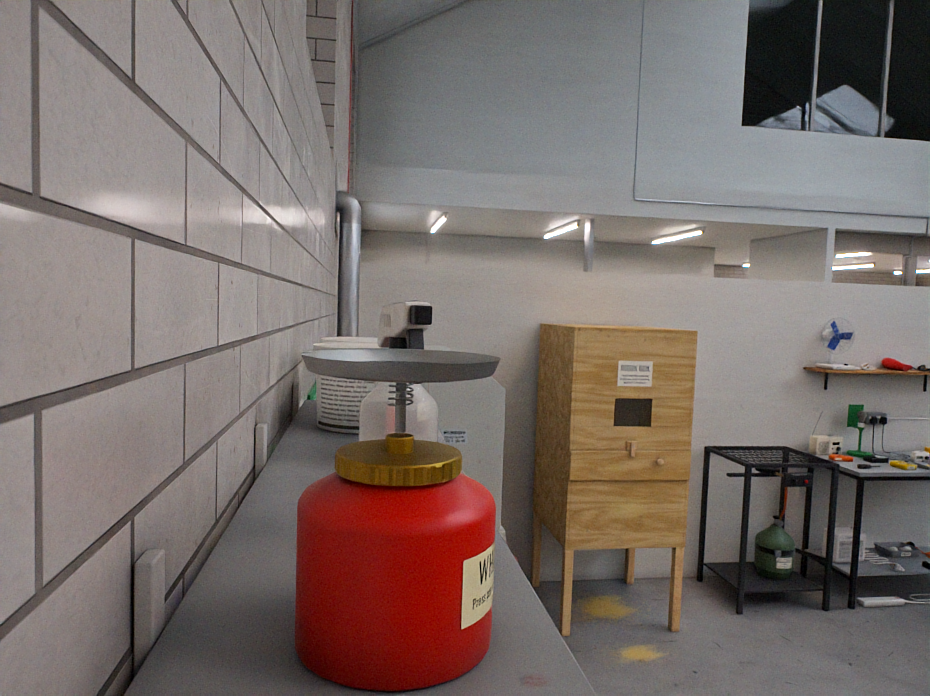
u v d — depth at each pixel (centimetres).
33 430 27.9
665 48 831.8
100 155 34.2
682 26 833.1
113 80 35.7
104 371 35.5
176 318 48.9
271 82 93.4
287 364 122.0
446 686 37.1
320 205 199.3
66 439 31.1
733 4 841.0
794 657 359.0
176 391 49.3
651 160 839.3
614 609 409.6
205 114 56.0
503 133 808.9
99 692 35.9
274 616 44.7
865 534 443.3
